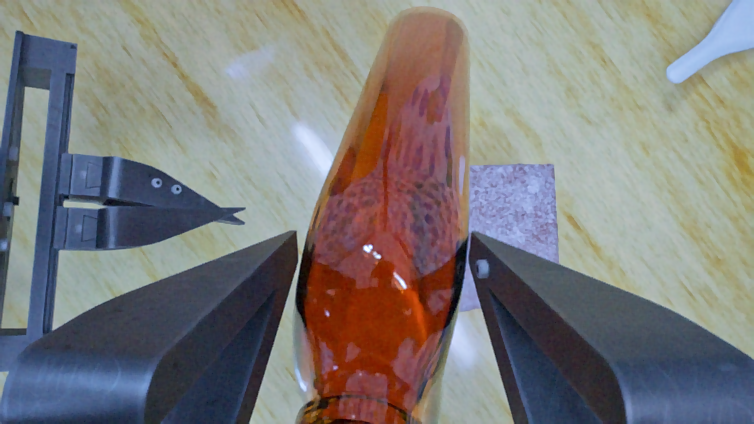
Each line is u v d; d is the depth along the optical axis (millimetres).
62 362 72
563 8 429
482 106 422
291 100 419
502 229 354
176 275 105
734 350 74
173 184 272
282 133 417
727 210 421
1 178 222
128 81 417
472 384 407
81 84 416
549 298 95
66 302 404
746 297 416
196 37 421
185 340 80
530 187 356
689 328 81
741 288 417
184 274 106
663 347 75
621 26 429
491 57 425
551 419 105
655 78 427
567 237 416
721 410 68
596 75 426
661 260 417
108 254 408
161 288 98
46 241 243
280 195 414
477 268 129
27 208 409
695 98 426
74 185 249
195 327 84
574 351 82
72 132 413
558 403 107
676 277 416
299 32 423
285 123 417
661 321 84
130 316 85
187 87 418
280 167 415
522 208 355
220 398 109
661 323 83
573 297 95
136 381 71
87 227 250
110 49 418
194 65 419
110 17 420
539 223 355
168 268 408
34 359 73
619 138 423
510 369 114
